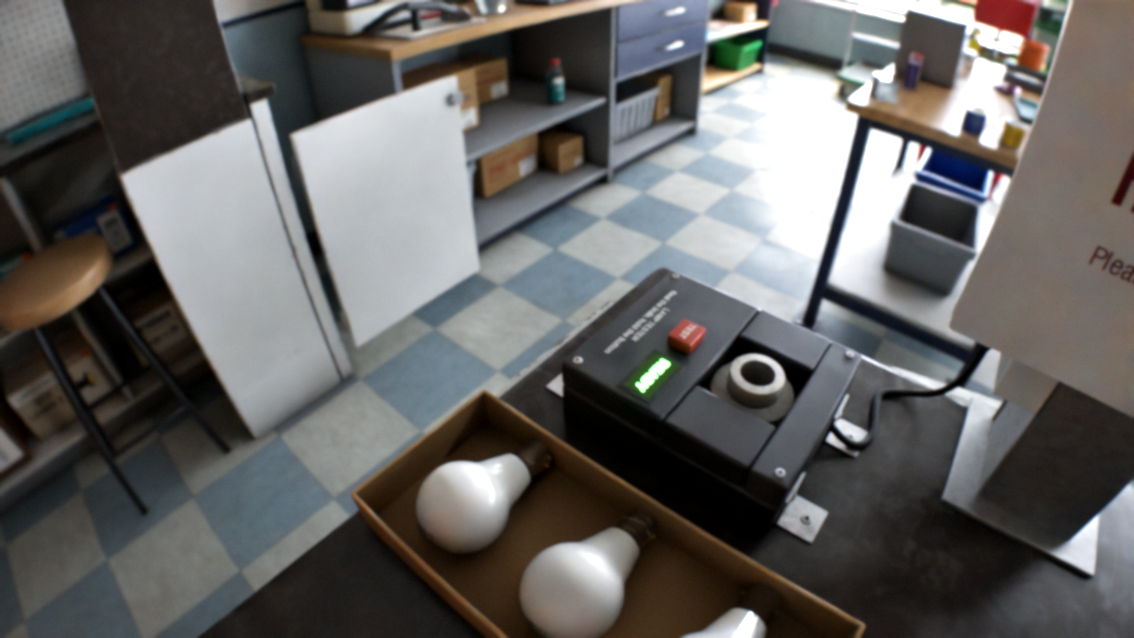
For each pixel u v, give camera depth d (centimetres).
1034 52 302.0
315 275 141.7
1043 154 21.6
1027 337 26.2
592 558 29.1
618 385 38.6
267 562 116.1
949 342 151.2
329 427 149.4
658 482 39.5
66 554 109.2
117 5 79.6
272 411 146.0
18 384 117.3
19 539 109.6
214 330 122.8
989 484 35.2
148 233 101.1
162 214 102.2
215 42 97.9
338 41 157.8
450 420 39.3
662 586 32.9
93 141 129.1
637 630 30.7
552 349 56.3
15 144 101.1
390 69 148.5
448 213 168.4
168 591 106.8
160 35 88.5
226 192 112.6
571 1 194.8
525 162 245.2
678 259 212.2
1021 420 33.5
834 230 158.8
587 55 229.4
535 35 241.0
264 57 165.6
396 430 149.3
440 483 32.4
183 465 135.9
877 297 165.1
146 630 98.2
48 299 89.1
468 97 199.6
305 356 148.9
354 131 130.8
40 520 115.5
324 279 204.2
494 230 213.6
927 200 186.0
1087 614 27.8
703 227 230.4
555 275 204.6
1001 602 29.9
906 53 155.0
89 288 96.5
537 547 35.2
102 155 133.0
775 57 462.3
